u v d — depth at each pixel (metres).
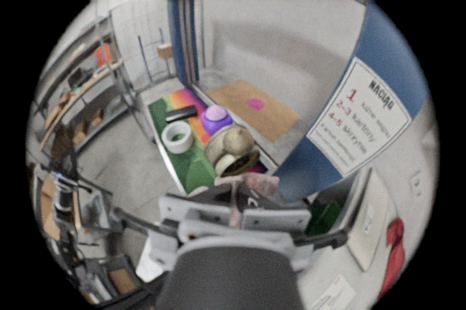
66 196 0.090
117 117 1.600
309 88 0.487
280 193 0.367
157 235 0.056
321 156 0.186
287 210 0.069
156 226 0.062
